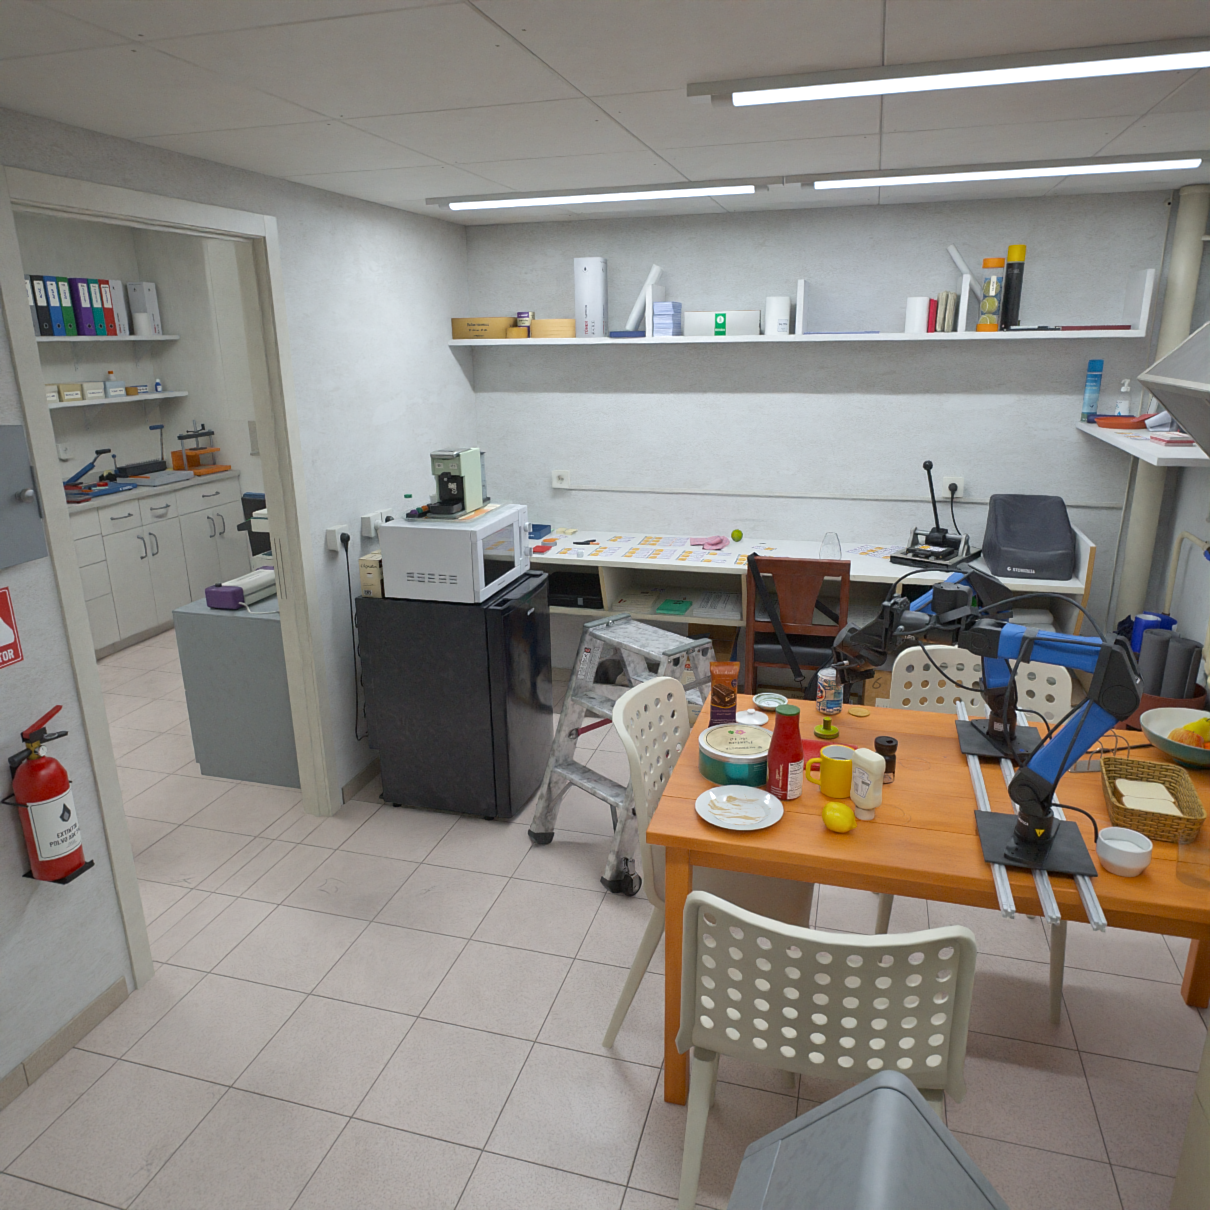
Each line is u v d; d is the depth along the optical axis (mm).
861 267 3776
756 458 4120
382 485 3632
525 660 3302
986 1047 2270
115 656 5188
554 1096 2144
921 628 1783
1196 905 1620
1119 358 3607
